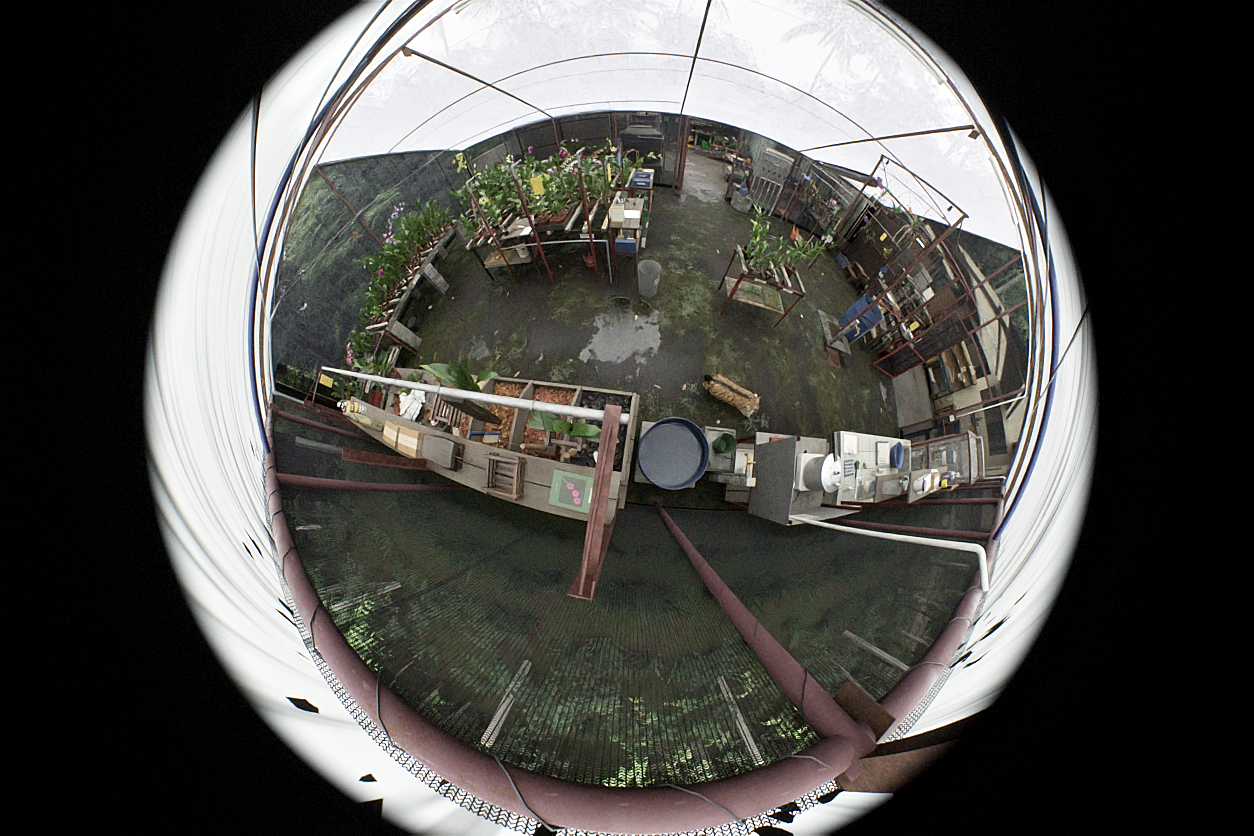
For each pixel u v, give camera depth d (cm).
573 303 255.6
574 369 232.9
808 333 238.8
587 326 246.1
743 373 226.3
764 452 126.7
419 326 262.0
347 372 52.7
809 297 256.3
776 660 11.8
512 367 237.3
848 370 223.0
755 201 307.7
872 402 208.4
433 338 258.3
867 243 202.0
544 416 61.7
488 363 240.5
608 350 237.4
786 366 227.0
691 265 268.1
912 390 205.8
